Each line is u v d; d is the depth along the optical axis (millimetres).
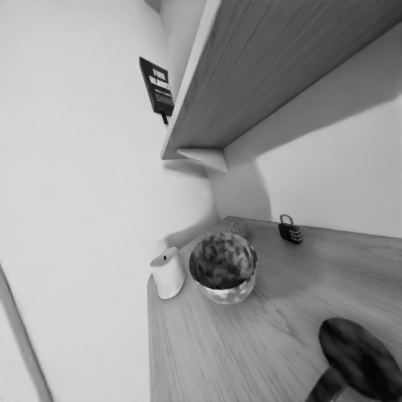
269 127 285
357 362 86
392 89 150
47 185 252
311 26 111
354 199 202
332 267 161
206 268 217
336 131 198
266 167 319
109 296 287
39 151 252
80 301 256
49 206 249
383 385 74
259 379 92
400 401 70
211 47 104
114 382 269
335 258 172
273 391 85
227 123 252
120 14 426
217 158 407
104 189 314
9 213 217
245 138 349
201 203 537
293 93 214
